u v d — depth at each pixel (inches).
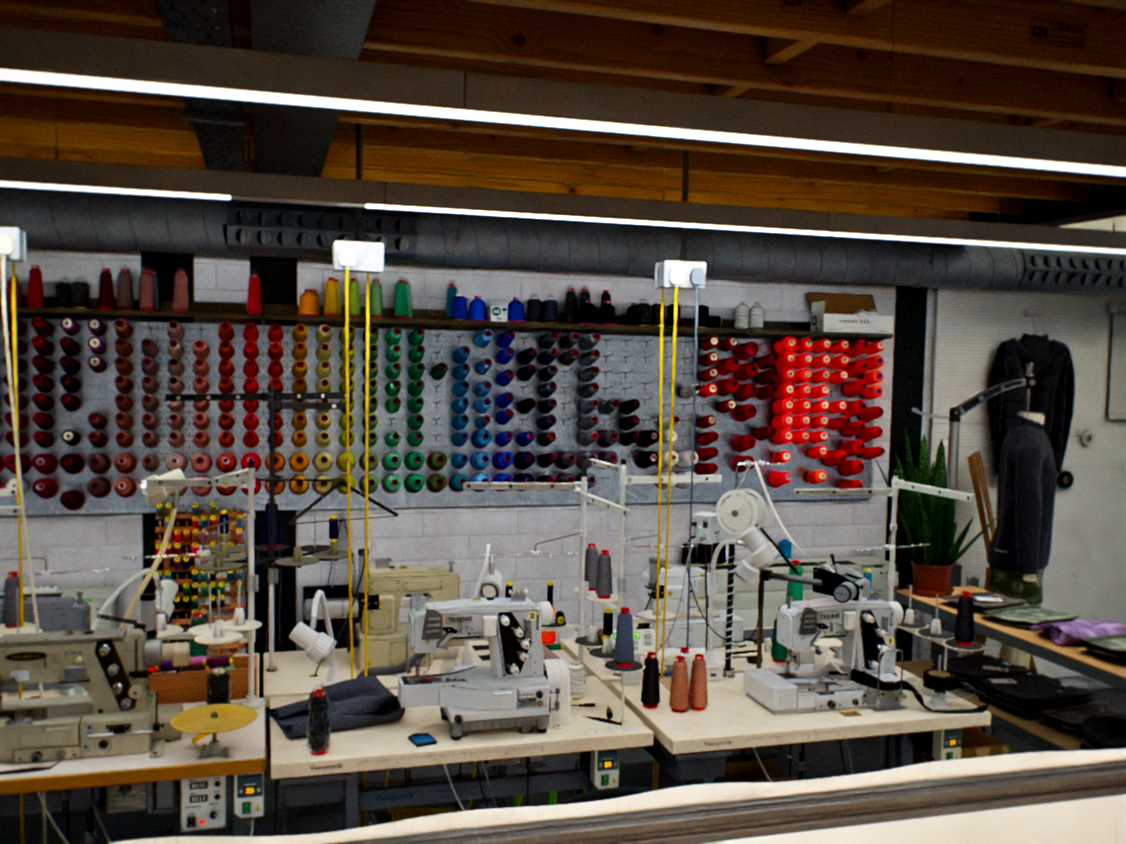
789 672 129.82
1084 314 226.47
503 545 194.65
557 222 180.54
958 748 128.11
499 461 187.60
